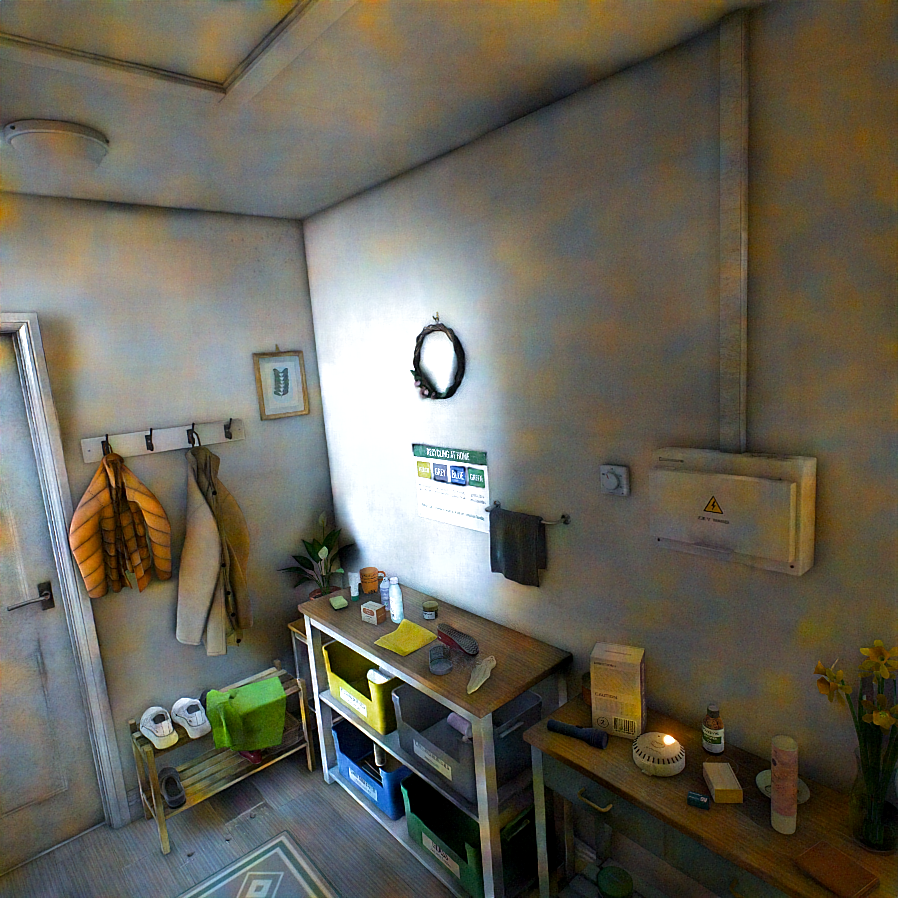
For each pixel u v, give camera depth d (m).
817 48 1.170
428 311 2.186
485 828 1.755
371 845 2.244
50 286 2.145
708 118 1.344
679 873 1.751
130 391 2.341
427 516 2.393
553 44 1.323
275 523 2.785
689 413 1.493
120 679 2.397
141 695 2.454
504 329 1.917
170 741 2.263
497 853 1.776
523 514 1.894
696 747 1.530
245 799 2.533
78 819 2.394
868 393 1.201
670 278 1.473
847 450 1.246
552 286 1.746
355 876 2.114
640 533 1.659
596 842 1.896
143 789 2.434
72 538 2.145
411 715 2.161
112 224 2.257
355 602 2.461
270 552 2.779
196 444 2.503
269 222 2.656
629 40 1.331
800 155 1.222
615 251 1.574
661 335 1.515
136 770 2.440
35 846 2.303
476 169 1.895
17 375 2.153
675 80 1.385
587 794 1.513
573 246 1.669
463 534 2.246
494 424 2.024
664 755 1.447
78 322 2.210
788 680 1.417
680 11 1.228
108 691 2.372
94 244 2.224
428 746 1.965
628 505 1.674
